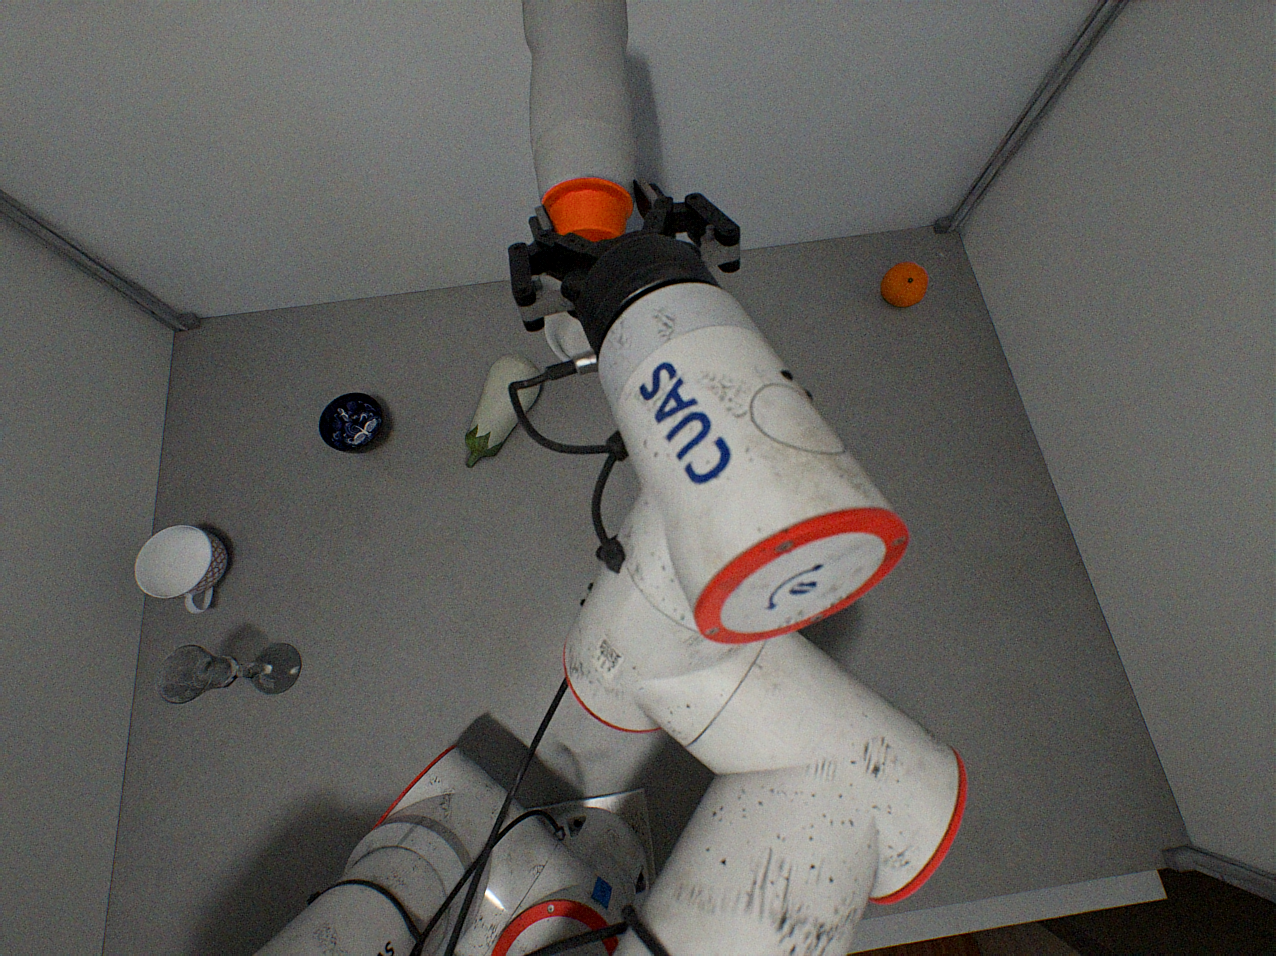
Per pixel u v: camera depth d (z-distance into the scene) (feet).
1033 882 2.138
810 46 1.986
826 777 0.737
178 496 2.587
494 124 2.085
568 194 1.176
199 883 2.142
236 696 2.334
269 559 2.501
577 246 1.027
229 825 2.197
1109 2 1.954
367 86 1.889
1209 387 1.863
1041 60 2.182
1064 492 2.538
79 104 1.817
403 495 2.587
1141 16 1.917
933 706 2.319
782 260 2.961
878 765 0.748
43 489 2.099
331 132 2.023
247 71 1.793
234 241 2.426
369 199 2.320
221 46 1.717
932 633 2.404
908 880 0.724
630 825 2.163
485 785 1.718
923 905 2.116
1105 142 2.105
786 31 1.923
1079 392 2.378
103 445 2.362
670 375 0.686
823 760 0.748
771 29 1.909
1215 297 1.807
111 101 1.822
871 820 0.728
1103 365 2.245
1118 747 2.274
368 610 2.435
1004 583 2.465
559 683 2.346
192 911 2.116
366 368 2.778
